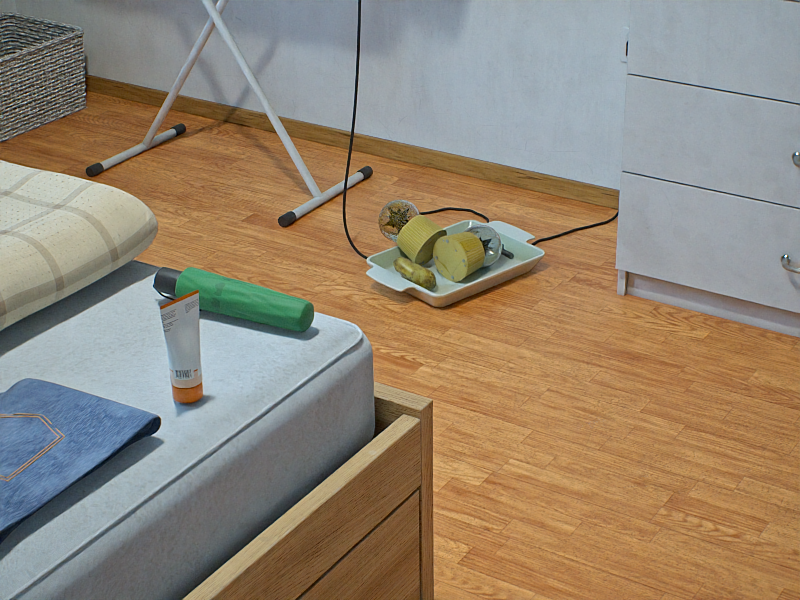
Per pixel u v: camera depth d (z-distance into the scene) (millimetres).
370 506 2131
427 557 2327
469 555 2548
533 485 2729
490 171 3959
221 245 3645
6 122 4250
